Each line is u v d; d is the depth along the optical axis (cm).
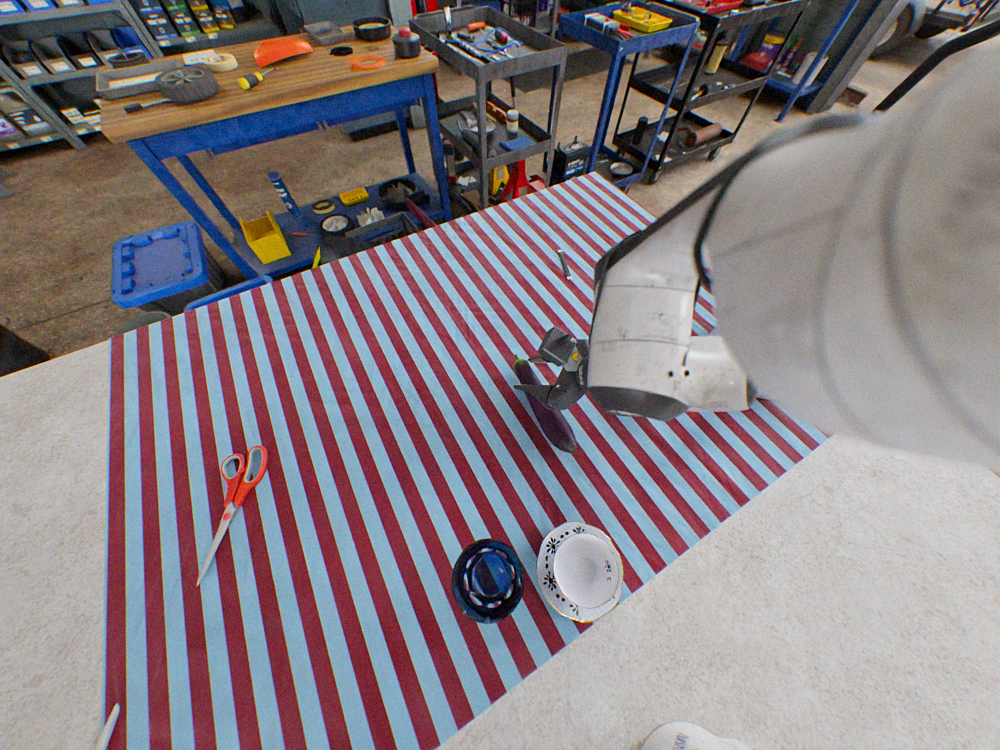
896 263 7.0
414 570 48.6
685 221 20.2
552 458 57.1
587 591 45.7
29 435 58.9
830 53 273.4
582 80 330.9
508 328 71.6
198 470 55.9
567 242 86.1
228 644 44.2
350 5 209.0
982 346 6.1
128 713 40.8
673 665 43.3
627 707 41.3
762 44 292.2
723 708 41.3
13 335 146.1
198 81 107.5
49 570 48.5
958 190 6.0
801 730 40.3
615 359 29.8
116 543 50.2
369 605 46.4
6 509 52.7
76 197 227.0
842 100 309.9
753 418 61.1
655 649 44.2
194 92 108.0
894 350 7.4
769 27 292.4
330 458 57.0
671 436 59.3
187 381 64.6
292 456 57.1
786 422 60.7
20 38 234.6
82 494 53.9
